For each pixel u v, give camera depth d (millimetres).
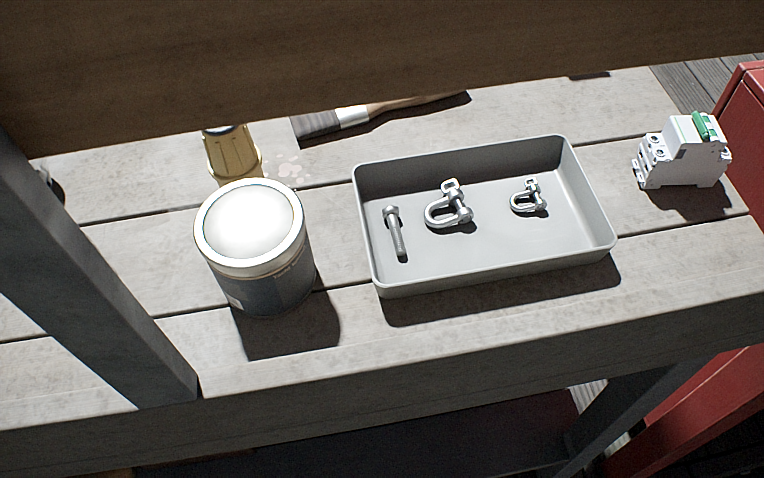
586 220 531
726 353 806
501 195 559
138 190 586
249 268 421
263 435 445
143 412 364
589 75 662
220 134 495
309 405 405
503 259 516
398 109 639
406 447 992
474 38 193
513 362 407
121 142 203
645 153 547
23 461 409
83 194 586
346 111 614
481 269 474
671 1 193
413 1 177
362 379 380
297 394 383
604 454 1211
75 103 185
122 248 545
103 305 252
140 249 543
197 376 372
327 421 443
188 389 347
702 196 553
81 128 194
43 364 476
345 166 593
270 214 449
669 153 529
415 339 382
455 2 180
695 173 540
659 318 391
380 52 191
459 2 180
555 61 208
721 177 566
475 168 575
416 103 627
